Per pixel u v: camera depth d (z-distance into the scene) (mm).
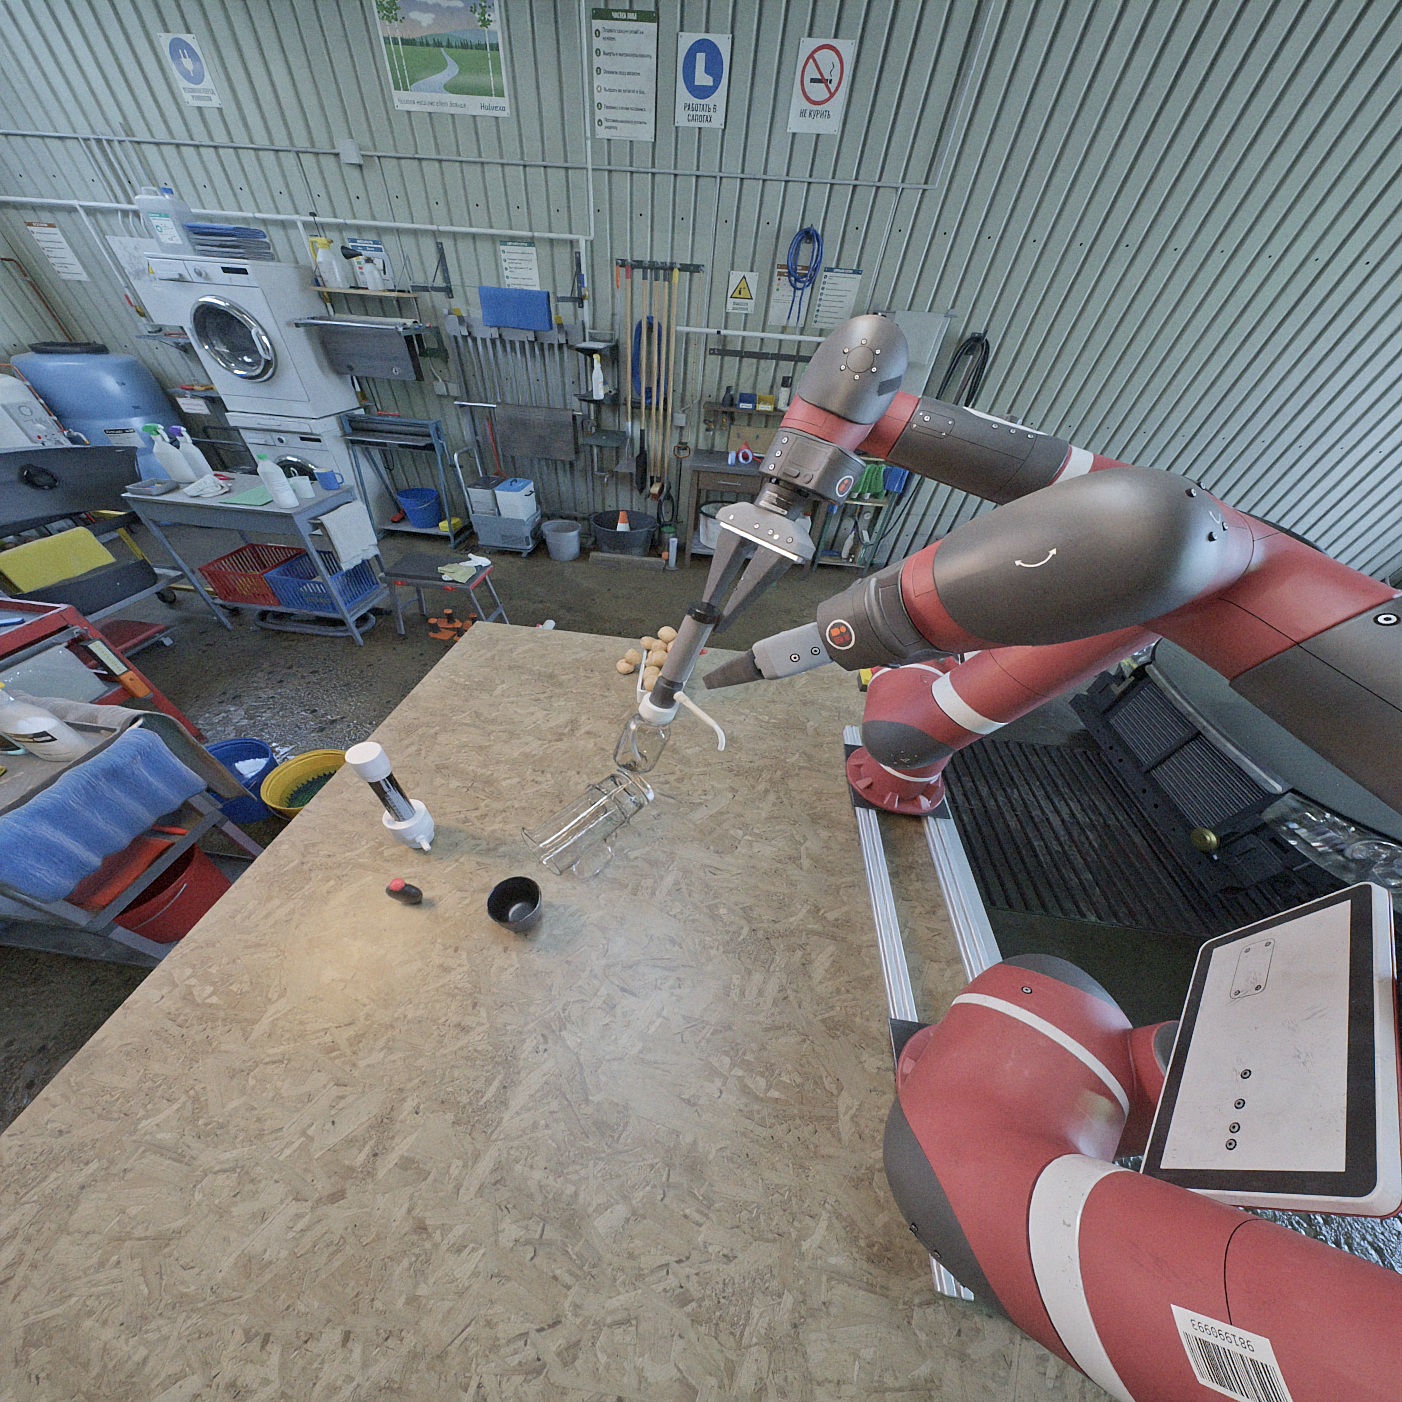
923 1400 495
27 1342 491
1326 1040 299
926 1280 557
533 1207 583
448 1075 675
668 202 2638
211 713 2282
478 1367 495
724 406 3171
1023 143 2345
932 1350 519
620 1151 626
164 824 1299
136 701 2315
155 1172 588
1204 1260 228
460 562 2661
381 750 764
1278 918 408
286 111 2572
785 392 3114
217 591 2647
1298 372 2817
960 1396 498
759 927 860
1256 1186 271
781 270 2775
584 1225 574
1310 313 2646
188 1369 485
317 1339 503
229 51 2448
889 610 301
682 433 3464
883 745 753
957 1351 520
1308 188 2336
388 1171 600
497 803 1032
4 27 2484
